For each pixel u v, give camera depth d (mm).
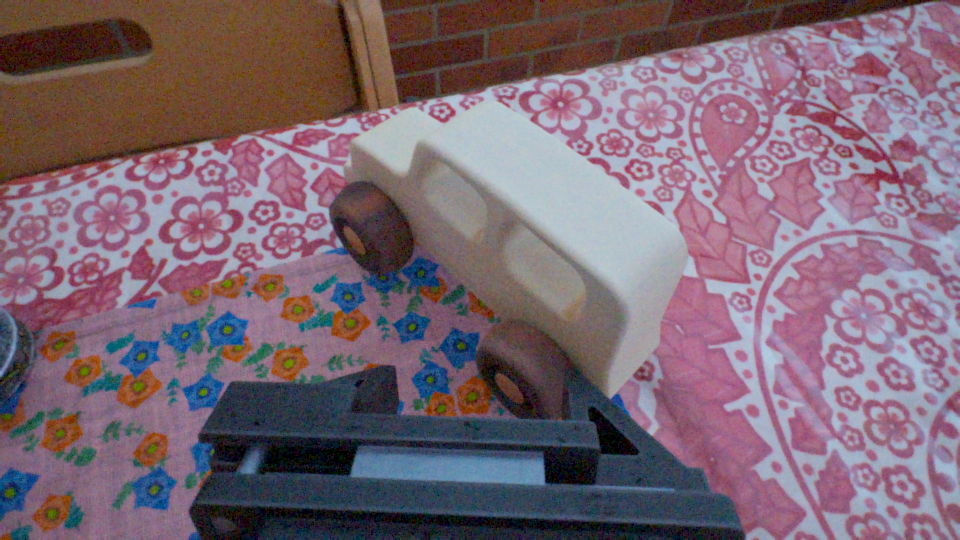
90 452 232
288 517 105
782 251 297
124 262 283
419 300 274
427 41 1138
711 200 315
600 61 1331
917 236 305
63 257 283
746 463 237
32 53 919
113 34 935
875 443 243
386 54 397
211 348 258
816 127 350
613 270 172
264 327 264
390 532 102
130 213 295
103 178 302
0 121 407
